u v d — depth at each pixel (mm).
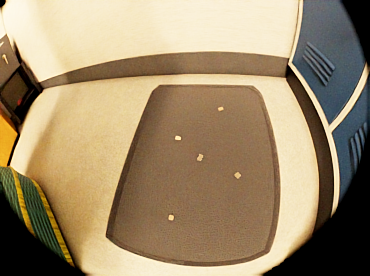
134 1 318
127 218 188
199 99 404
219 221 164
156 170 272
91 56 516
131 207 209
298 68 281
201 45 413
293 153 217
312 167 161
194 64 471
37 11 268
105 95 516
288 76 373
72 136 383
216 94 406
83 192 234
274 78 417
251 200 178
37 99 749
